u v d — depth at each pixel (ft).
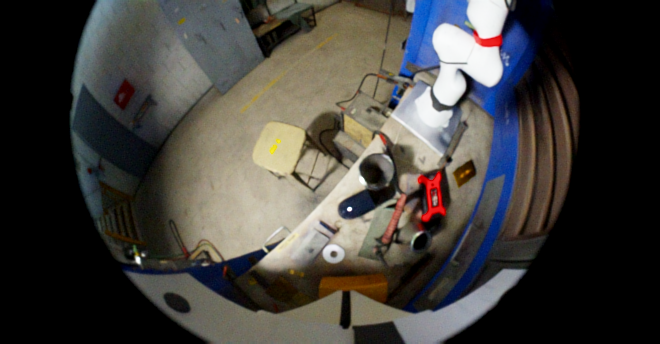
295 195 4.390
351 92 6.154
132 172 4.060
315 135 5.385
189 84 6.405
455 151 1.665
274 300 0.914
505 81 1.213
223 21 5.126
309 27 8.623
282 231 3.801
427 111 1.807
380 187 1.347
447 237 1.109
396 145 1.873
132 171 4.063
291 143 3.164
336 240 1.379
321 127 5.517
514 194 0.466
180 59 5.338
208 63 5.636
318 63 7.306
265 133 3.352
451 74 1.230
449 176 1.519
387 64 6.773
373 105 3.242
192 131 6.234
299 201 4.280
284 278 1.101
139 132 4.394
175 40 4.625
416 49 2.291
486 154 1.501
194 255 3.005
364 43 7.793
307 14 10.174
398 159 1.775
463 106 1.988
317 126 5.557
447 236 1.117
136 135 4.206
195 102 7.188
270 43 8.019
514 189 0.494
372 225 1.394
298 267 1.218
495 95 1.465
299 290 1.028
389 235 1.068
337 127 5.252
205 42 4.910
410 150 1.806
